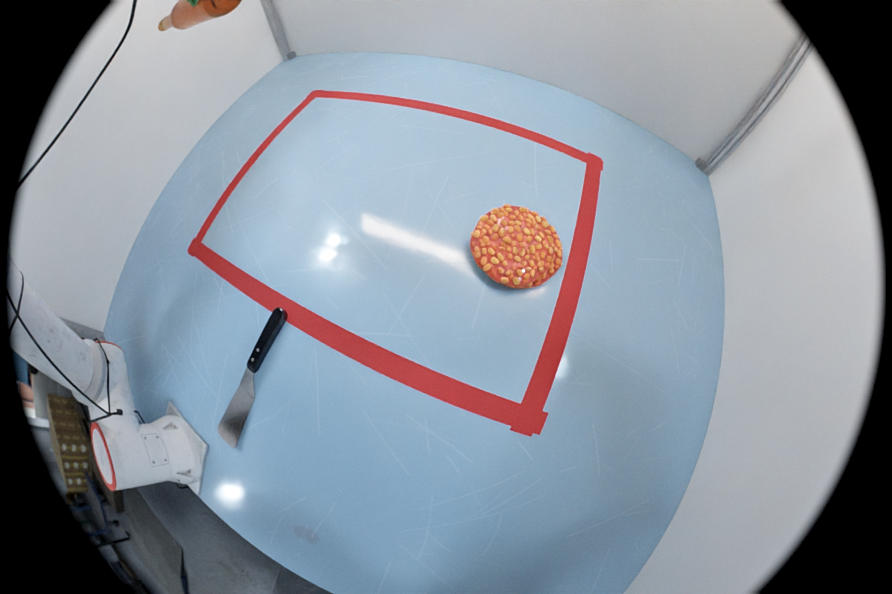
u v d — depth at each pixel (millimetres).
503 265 394
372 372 377
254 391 355
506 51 555
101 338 342
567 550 272
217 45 415
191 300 408
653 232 452
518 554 277
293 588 717
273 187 486
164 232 466
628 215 463
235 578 647
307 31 600
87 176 204
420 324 399
